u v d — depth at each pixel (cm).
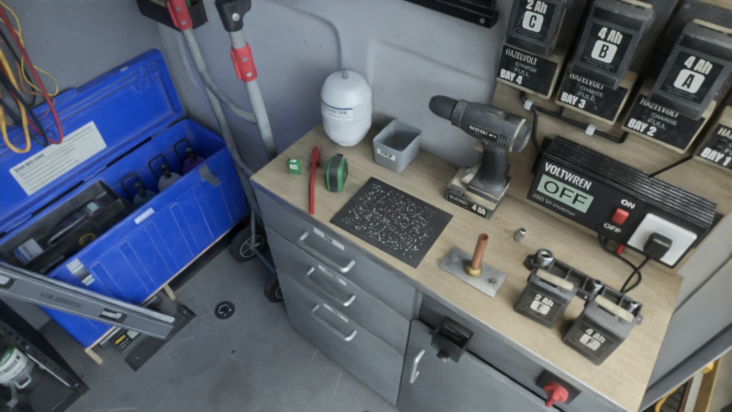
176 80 180.2
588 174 82.6
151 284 171.5
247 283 194.2
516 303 88.7
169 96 174.2
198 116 188.0
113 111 160.7
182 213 168.3
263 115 117.9
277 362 171.7
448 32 92.0
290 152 117.1
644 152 80.3
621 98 73.2
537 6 68.7
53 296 125.7
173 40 162.2
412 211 103.5
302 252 120.4
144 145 172.3
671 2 62.8
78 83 148.4
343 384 166.3
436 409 131.3
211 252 200.4
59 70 141.6
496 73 91.1
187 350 174.8
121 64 157.6
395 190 107.7
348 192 108.0
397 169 110.7
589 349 79.0
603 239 97.8
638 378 78.8
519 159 98.7
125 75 155.3
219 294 190.8
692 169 76.7
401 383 135.7
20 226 146.8
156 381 166.9
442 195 107.3
